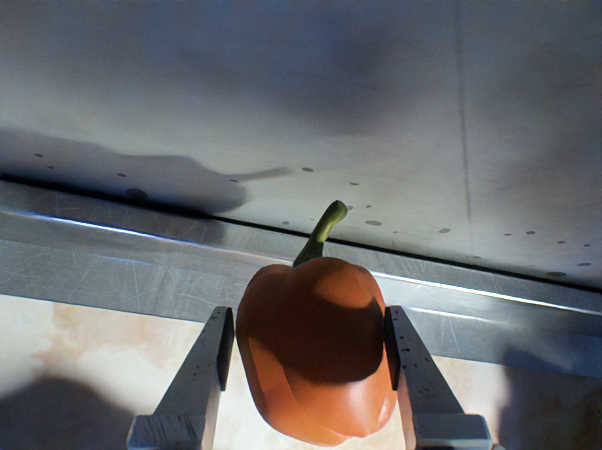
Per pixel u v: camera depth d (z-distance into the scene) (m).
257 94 0.205
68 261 0.361
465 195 0.273
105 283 0.363
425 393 0.179
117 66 0.197
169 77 0.200
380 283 0.363
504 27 0.160
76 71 0.202
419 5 0.155
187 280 0.380
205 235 0.323
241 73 0.194
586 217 0.285
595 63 0.171
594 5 0.149
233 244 0.326
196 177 0.283
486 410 0.414
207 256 0.341
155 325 0.362
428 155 0.237
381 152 0.239
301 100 0.206
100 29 0.178
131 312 0.362
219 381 0.199
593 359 0.461
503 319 0.434
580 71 0.175
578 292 0.393
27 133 0.254
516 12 0.154
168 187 0.300
